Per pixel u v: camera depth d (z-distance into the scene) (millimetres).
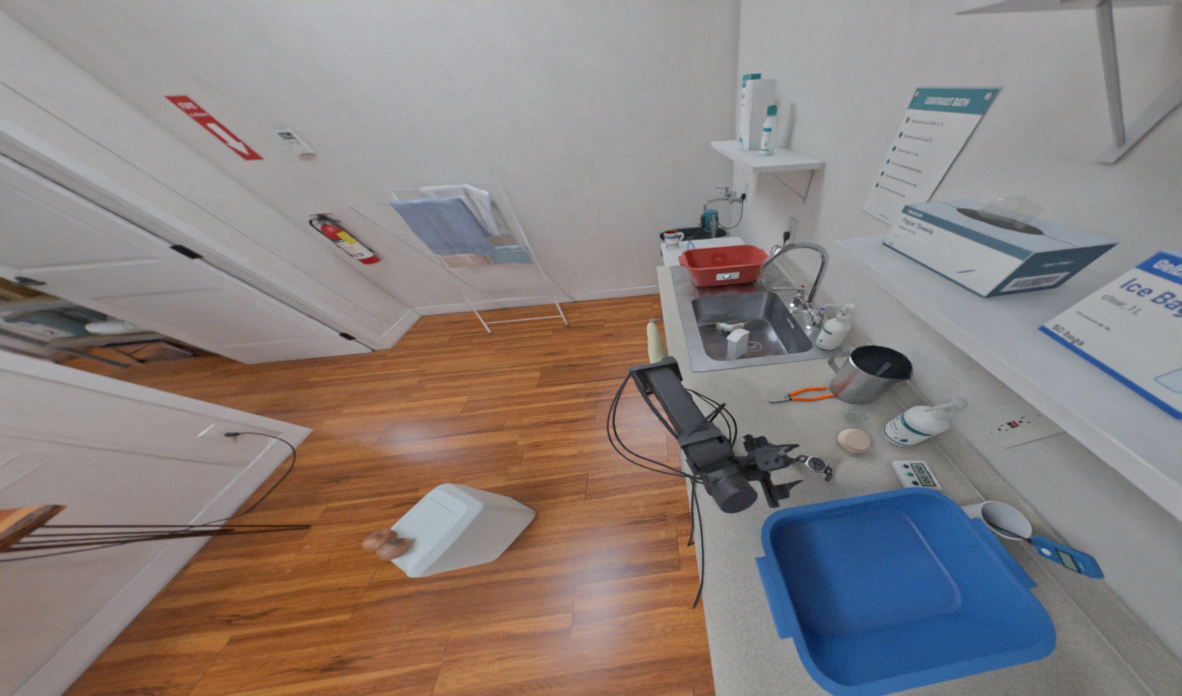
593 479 1480
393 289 2423
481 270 2367
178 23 1193
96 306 1685
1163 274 222
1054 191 414
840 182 874
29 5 1119
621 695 944
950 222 367
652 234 2273
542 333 2418
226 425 1465
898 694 412
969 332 309
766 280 1304
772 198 1393
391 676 997
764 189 1470
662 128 1694
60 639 1016
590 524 1325
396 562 920
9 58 1119
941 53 527
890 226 719
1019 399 507
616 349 2227
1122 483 403
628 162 1824
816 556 534
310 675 1006
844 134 817
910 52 583
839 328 853
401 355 2280
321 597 1166
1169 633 387
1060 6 275
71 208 1271
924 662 368
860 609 478
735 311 1319
